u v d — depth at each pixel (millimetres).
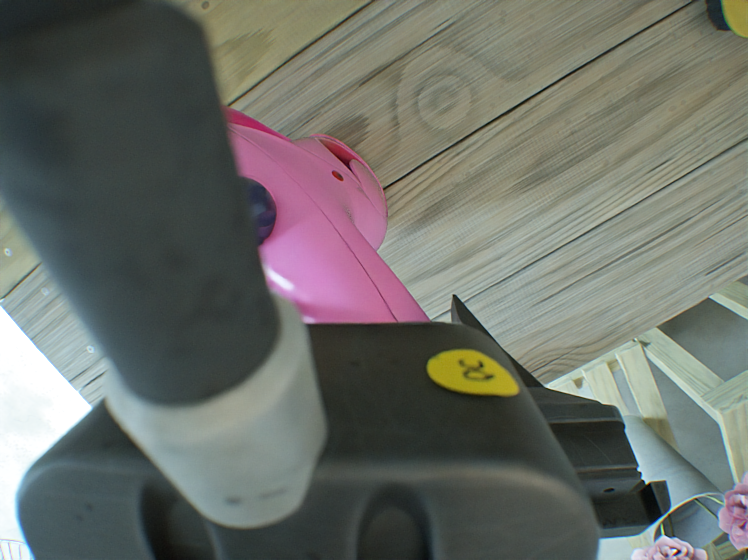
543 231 355
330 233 174
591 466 102
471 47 307
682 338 1284
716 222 346
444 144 333
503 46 305
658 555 698
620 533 111
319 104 325
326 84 320
